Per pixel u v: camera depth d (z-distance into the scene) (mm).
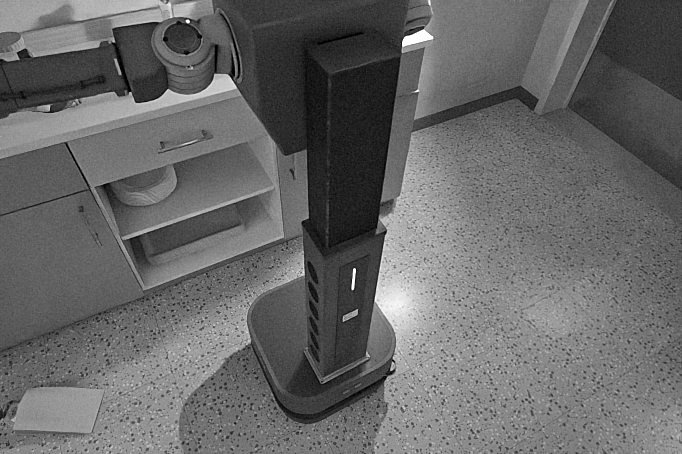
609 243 2265
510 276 2119
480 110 2912
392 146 1991
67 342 1837
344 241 1040
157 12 1603
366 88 760
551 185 2507
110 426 1645
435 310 1992
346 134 810
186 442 1621
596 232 2307
